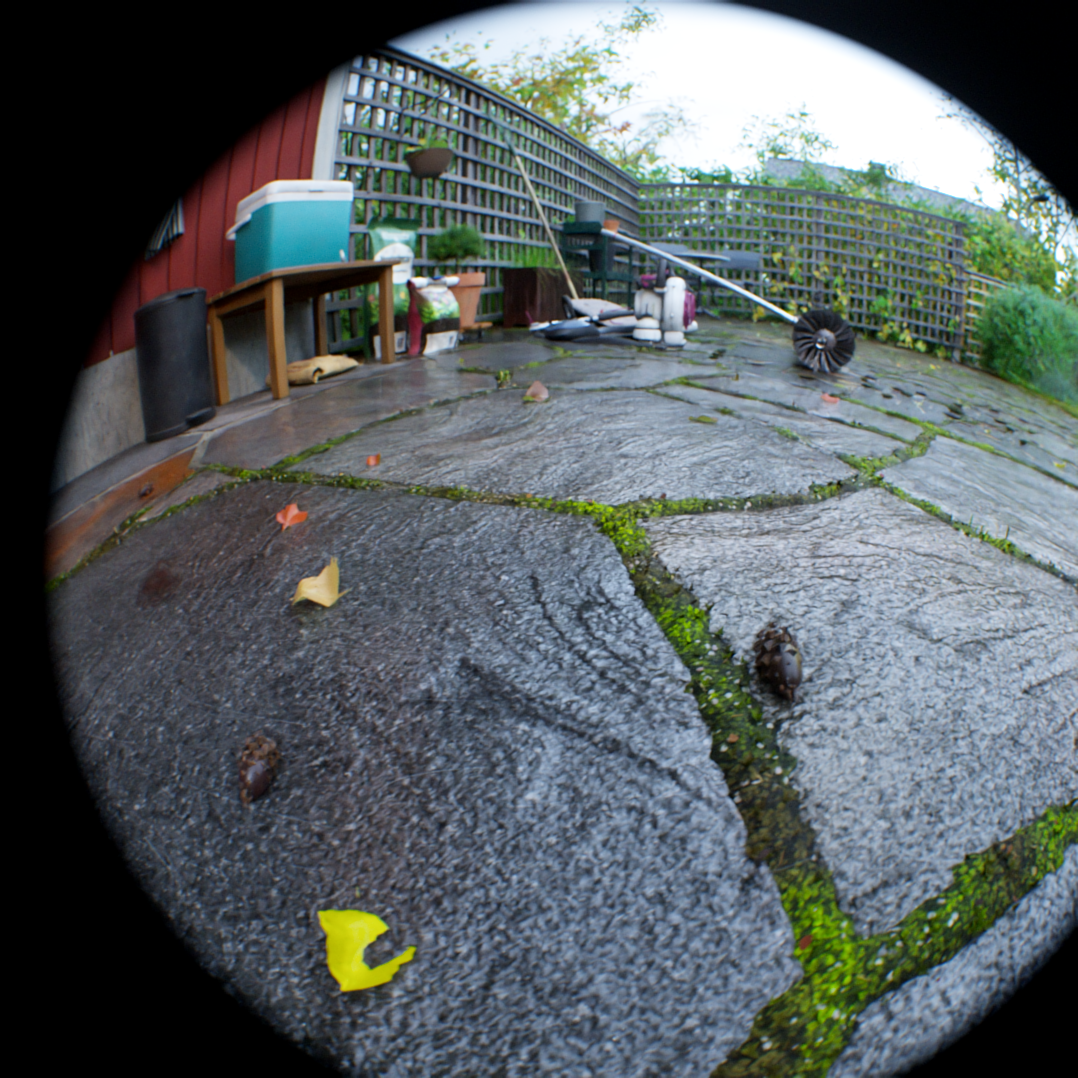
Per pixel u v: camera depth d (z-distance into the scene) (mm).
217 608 365
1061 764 232
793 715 298
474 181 2572
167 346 926
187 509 567
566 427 841
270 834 197
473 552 463
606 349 1874
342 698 293
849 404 1217
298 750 251
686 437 806
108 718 226
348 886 183
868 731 283
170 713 250
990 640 357
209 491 625
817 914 181
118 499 633
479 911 185
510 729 284
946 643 357
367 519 524
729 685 313
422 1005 139
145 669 281
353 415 992
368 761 252
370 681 309
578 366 1476
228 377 1462
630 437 793
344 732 268
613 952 172
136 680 268
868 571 454
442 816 228
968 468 812
